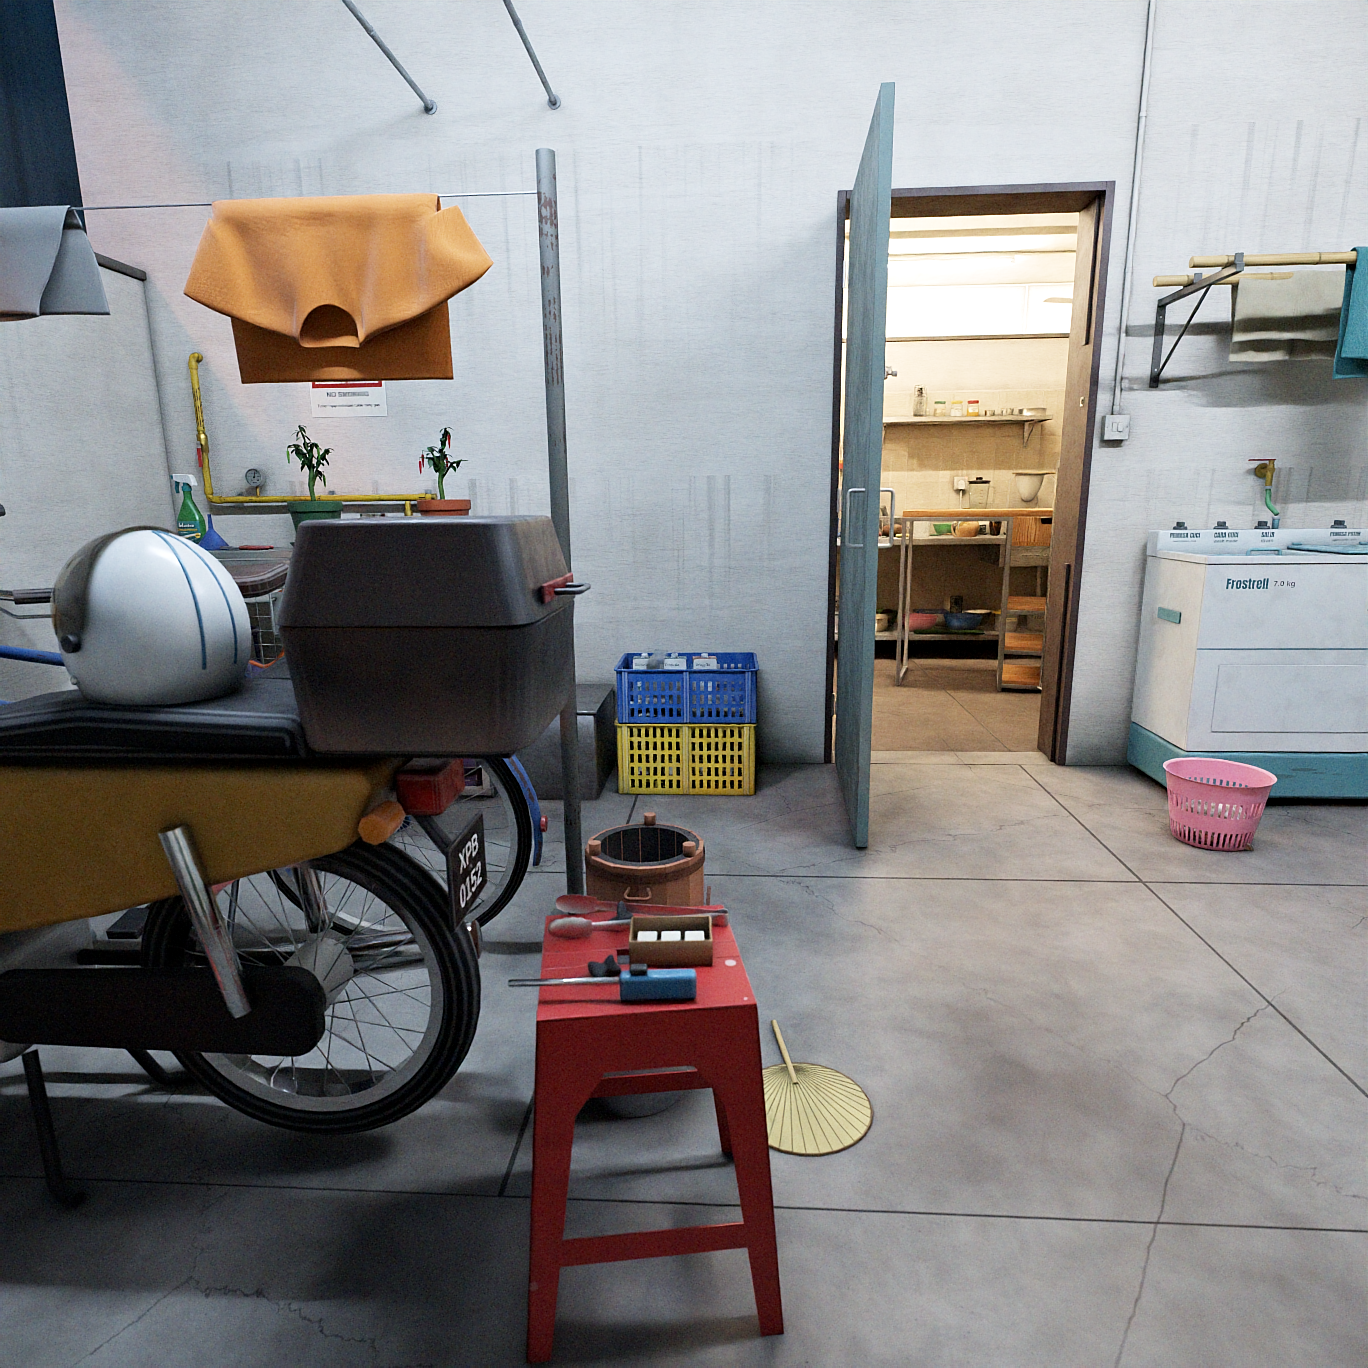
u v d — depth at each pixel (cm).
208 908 122.9
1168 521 326.1
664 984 105.4
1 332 267.3
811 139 306.3
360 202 189.7
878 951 207.0
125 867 124.2
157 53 313.9
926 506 613.8
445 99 311.1
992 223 569.0
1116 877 245.5
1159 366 314.4
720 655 340.8
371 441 338.7
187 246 327.5
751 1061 106.5
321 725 113.1
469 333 327.7
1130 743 336.4
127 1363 109.7
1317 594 282.3
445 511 299.2
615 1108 152.0
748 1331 112.9
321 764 122.5
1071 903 230.2
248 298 195.5
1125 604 333.6
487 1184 137.8
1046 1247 125.0
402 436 337.5
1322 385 312.7
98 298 202.3
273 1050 130.9
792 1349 110.5
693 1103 155.7
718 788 317.0
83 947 150.0
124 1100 158.3
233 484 345.8
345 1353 110.6
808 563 337.9
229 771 121.1
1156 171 301.6
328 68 311.4
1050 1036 173.7
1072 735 345.7
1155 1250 124.3
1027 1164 140.6
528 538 116.4
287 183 320.5
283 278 193.3
